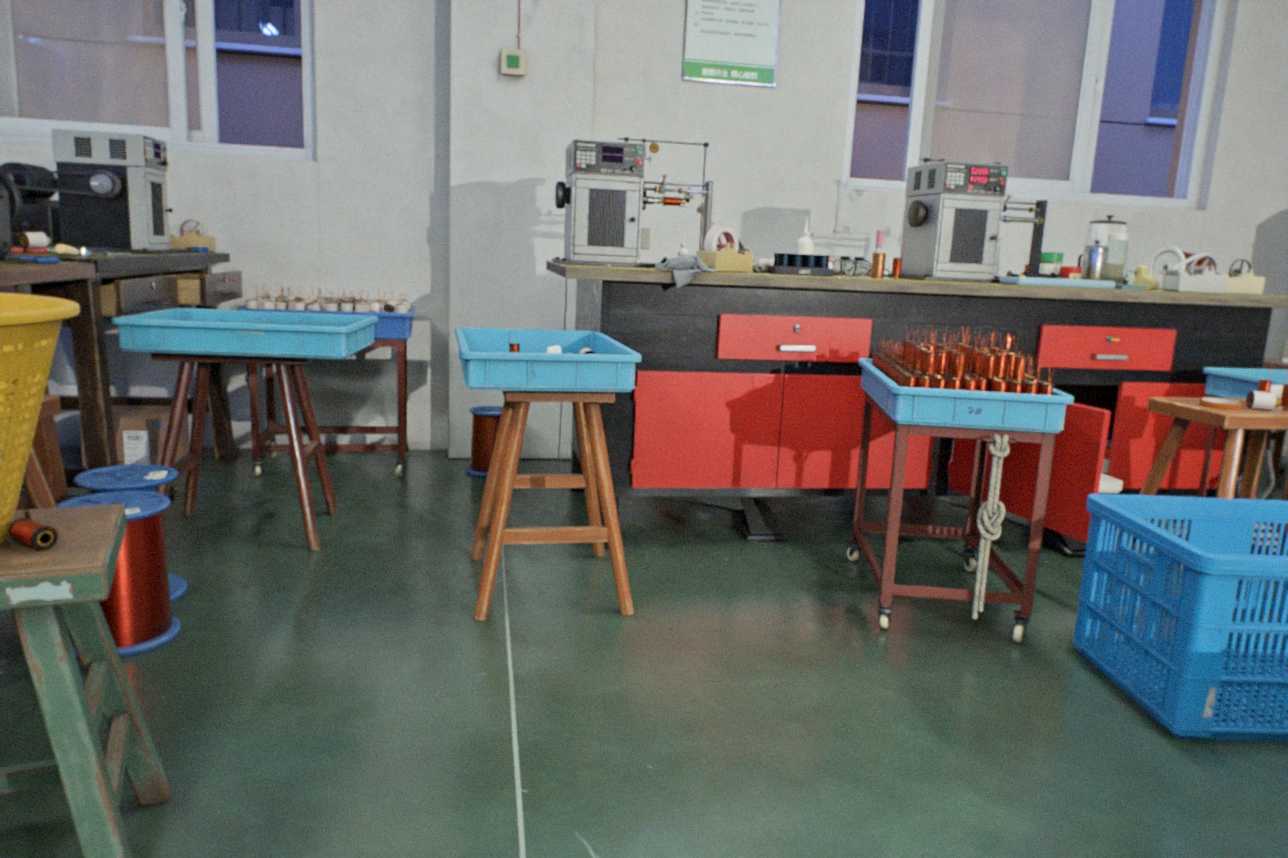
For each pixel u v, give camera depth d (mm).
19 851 1227
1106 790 1492
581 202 2543
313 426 2650
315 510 2799
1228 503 1983
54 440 2003
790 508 3070
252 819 1316
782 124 3670
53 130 2589
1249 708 1656
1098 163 5734
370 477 3213
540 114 3354
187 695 1656
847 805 1417
